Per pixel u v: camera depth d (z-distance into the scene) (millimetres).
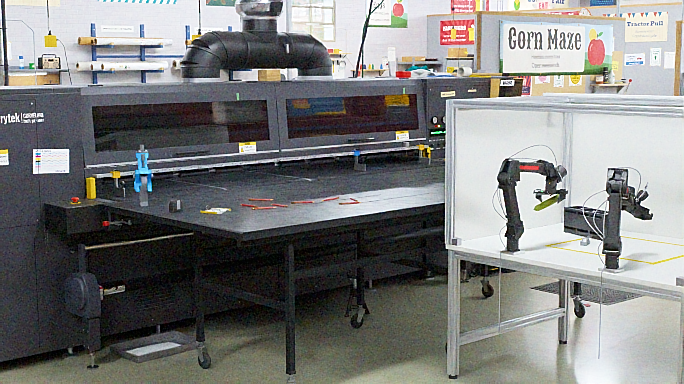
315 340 6002
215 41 6529
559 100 5640
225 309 6363
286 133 6531
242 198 5516
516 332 6151
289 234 4680
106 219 5400
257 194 5679
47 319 5503
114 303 5813
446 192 5142
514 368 5432
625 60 17656
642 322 6363
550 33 11390
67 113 5464
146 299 5958
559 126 5730
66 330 5588
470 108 4965
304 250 6476
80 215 5292
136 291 5906
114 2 16137
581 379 5236
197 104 6778
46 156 5405
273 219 4777
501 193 5443
